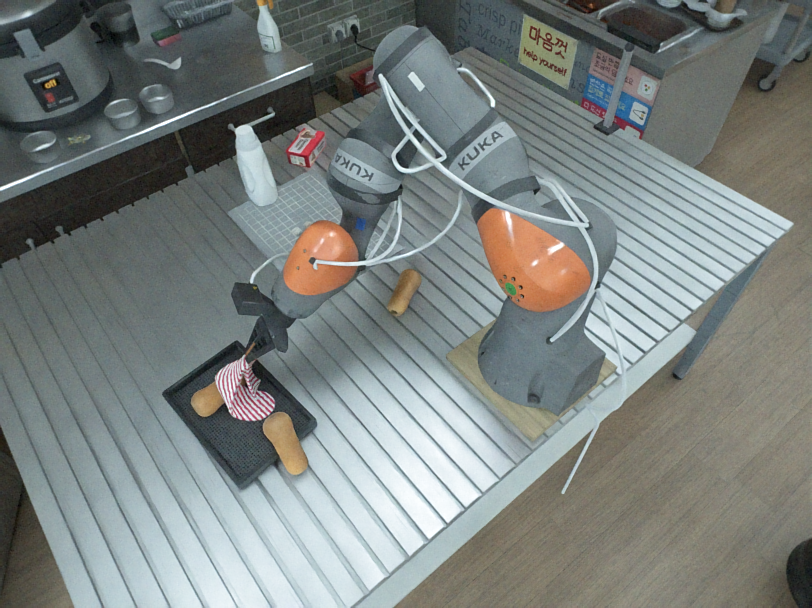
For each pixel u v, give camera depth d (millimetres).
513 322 1144
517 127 1893
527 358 1164
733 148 3062
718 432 2072
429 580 1796
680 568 1797
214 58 2124
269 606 1033
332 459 1214
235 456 1194
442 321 1414
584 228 954
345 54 3030
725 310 1860
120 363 1364
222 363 1337
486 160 981
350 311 1441
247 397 1269
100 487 1178
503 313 1177
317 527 1118
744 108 3281
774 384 2186
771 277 2510
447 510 1130
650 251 1537
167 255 1579
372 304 1453
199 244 1601
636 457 2023
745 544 1835
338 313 1440
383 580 1062
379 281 1501
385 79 972
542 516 1906
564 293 953
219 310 1455
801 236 2654
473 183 1003
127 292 1500
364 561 1076
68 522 1148
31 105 1786
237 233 1624
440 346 1369
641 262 1514
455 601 1757
